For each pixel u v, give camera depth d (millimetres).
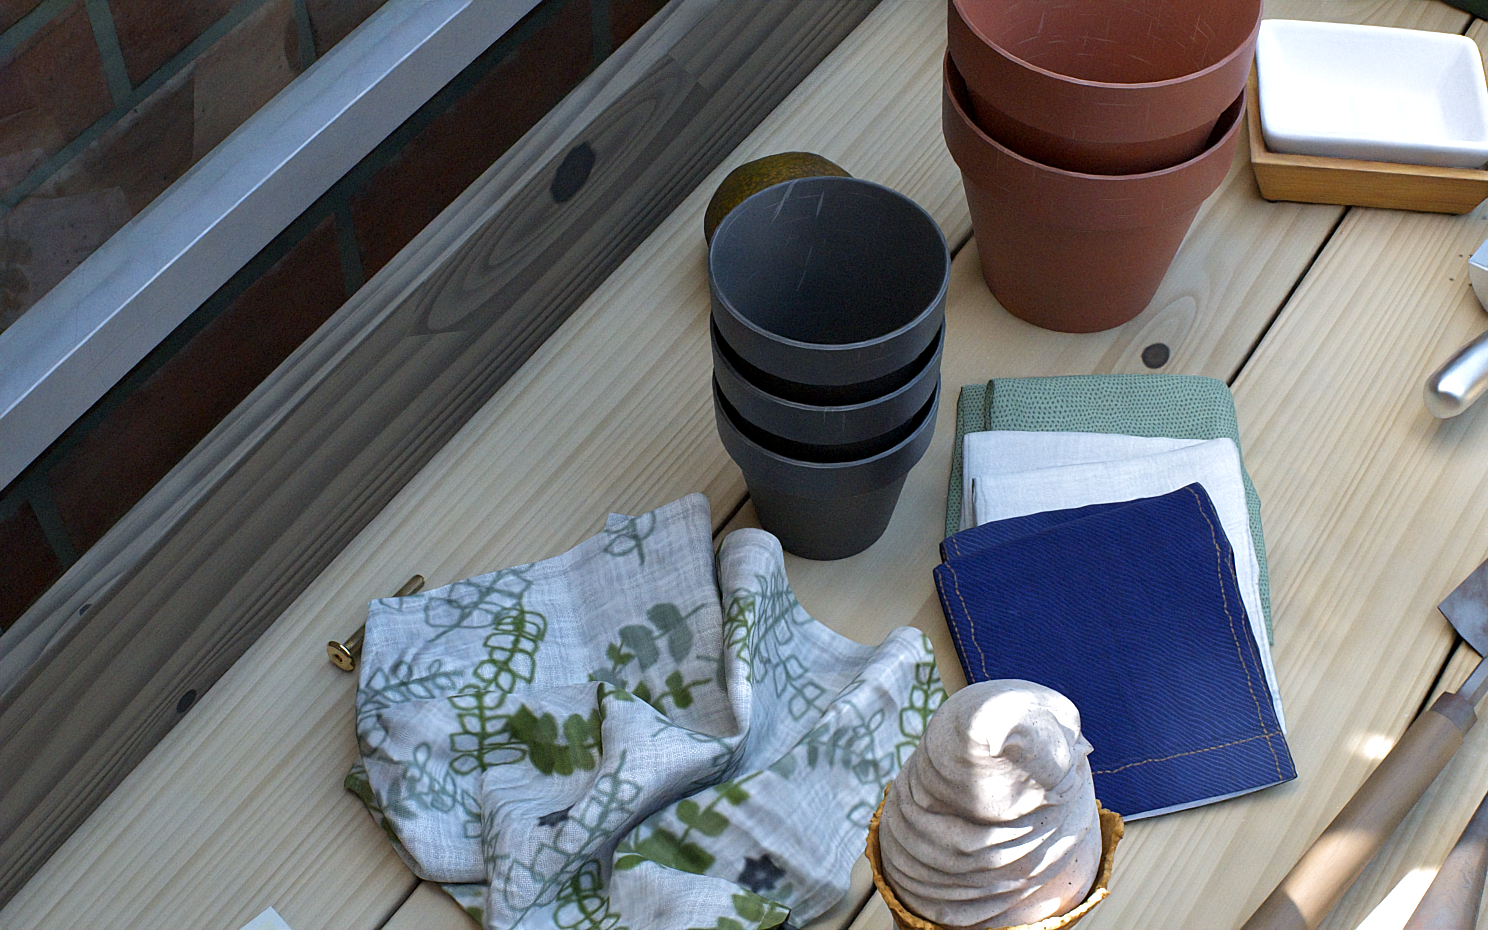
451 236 888
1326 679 860
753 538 856
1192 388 937
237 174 814
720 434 862
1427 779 798
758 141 1066
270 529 855
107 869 816
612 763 779
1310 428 943
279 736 854
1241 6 889
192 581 823
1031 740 650
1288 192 1022
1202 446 900
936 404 848
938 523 915
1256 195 1036
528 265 940
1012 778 655
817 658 871
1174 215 899
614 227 991
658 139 990
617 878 777
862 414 807
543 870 769
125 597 790
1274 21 1045
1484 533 904
